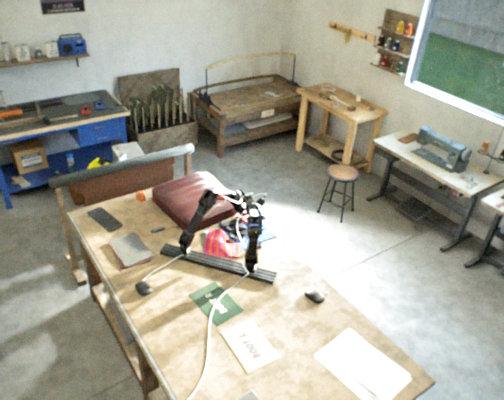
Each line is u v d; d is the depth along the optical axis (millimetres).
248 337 2520
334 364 2407
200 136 6376
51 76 5039
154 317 2602
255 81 6695
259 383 2291
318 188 5423
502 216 4211
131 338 3241
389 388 2306
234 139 5885
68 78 5153
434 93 4844
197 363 2367
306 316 2669
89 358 3338
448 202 4667
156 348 2430
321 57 6007
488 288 4172
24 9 4577
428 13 4663
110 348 3419
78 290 3881
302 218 4909
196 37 5806
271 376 2328
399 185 5513
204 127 6578
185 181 3573
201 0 5600
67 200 4948
